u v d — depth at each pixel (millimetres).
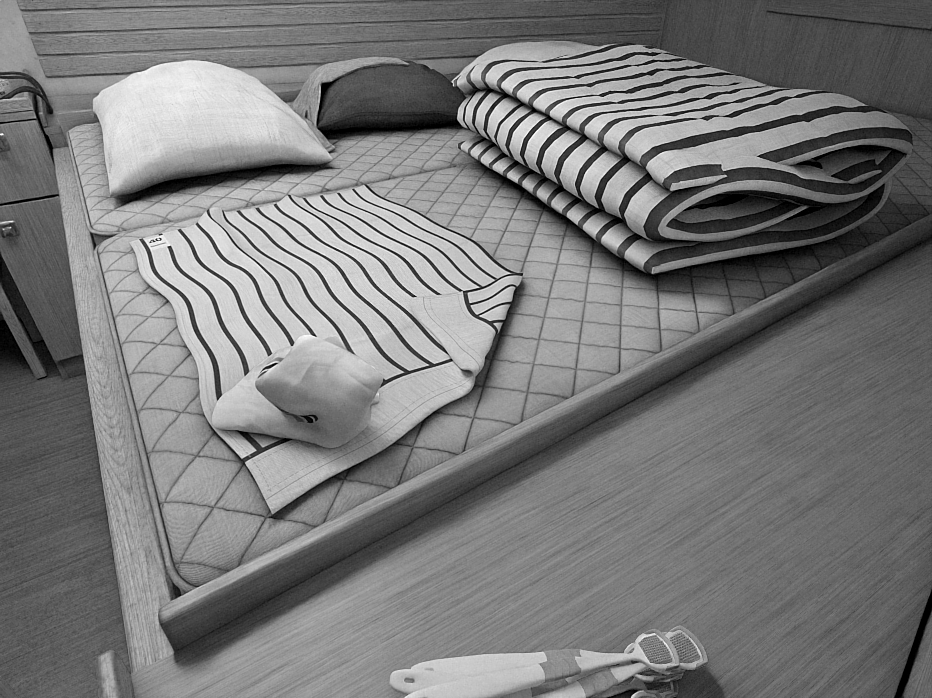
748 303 780
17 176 1476
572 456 562
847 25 1669
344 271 828
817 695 387
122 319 744
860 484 535
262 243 900
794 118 828
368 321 723
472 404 609
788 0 1771
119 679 363
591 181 826
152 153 1041
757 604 439
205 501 505
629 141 766
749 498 521
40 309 1652
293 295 773
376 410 589
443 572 460
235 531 478
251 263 829
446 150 1305
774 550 478
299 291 782
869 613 434
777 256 891
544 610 435
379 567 463
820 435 587
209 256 863
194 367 654
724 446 574
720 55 2019
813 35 1752
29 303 1630
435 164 1239
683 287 812
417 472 536
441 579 455
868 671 400
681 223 784
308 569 450
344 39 1889
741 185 744
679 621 428
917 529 495
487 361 671
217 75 1228
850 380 659
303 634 419
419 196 1074
